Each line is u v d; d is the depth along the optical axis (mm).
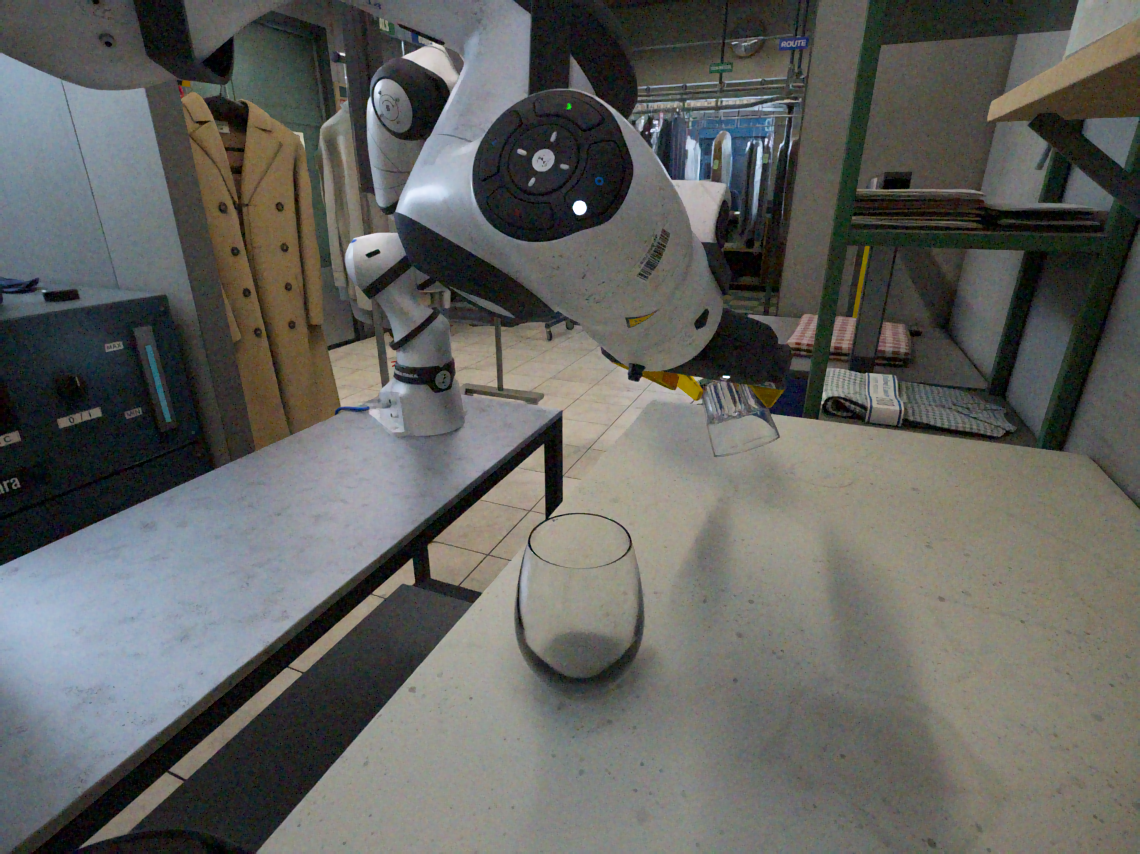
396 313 1122
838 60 1627
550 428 1299
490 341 4965
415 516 901
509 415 1306
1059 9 853
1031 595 509
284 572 768
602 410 3403
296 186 1896
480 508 2352
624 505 655
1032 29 959
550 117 252
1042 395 977
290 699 1155
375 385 3841
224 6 304
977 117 1555
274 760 1031
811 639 459
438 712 395
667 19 5486
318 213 4491
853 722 388
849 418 1046
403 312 1117
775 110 5025
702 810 333
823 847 314
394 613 1390
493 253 294
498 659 440
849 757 364
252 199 1761
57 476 1183
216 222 1640
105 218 1371
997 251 1357
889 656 443
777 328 1731
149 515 903
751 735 378
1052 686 416
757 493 681
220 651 636
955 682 419
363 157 1840
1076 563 553
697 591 514
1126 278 767
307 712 1126
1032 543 584
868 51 800
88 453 1229
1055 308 979
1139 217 602
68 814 478
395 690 1176
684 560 558
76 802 482
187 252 1316
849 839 318
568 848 313
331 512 912
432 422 1195
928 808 334
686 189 390
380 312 2294
